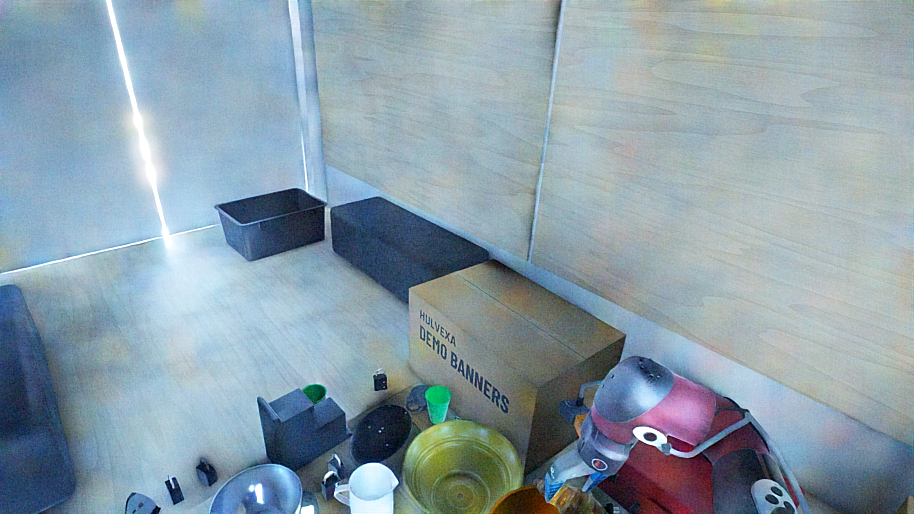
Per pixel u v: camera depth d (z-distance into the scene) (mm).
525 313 1538
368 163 2668
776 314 1325
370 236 2244
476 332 1435
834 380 1264
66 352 1787
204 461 1297
